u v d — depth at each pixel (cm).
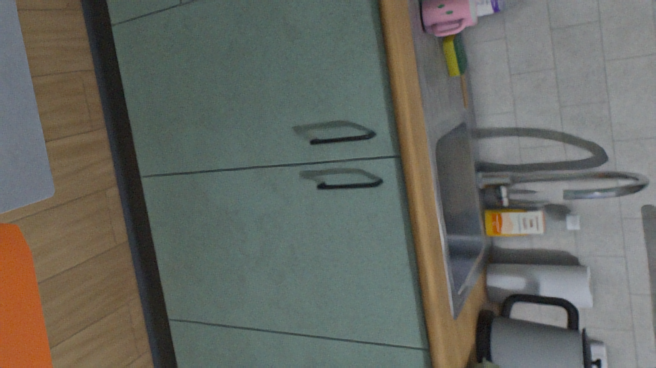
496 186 160.0
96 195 175.4
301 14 130.3
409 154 120.3
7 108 62.6
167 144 160.3
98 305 172.5
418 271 124.5
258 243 148.9
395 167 124.5
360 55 124.3
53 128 164.6
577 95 149.8
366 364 137.5
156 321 187.3
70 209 167.1
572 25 147.5
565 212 156.4
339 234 135.2
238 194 149.7
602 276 154.2
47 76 164.5
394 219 126.8
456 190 162.8
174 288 169.2
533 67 154.3
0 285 92.7
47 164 66.2
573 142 152.2
